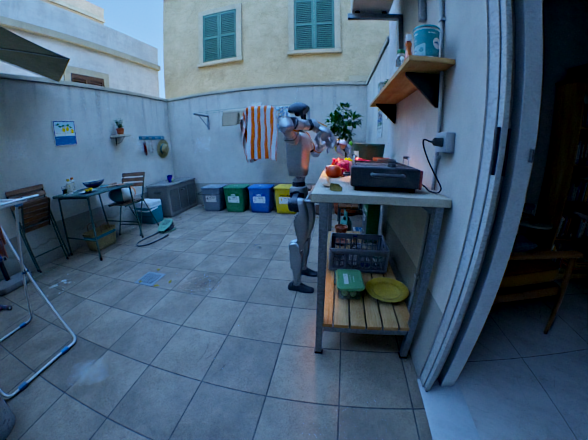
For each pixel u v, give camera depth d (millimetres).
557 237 1480
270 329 1340
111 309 1411
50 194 1985
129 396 839
